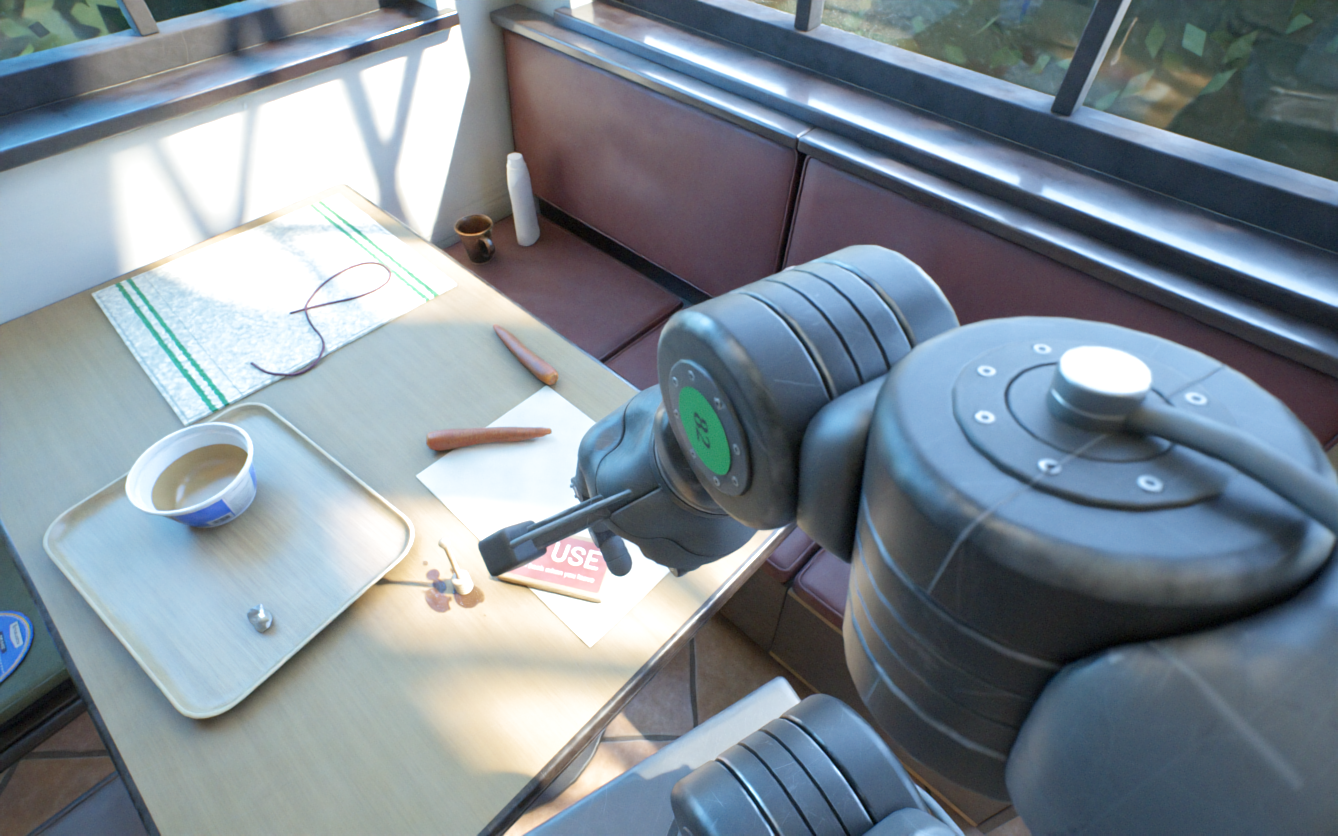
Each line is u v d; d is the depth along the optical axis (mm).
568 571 829
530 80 1569
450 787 686
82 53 1164
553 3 1488
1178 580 105
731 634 1540
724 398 188
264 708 735
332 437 982
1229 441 113
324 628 794
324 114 1394
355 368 1073
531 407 1018
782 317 189
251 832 660
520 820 1297
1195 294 876
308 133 1391
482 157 1730
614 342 1533
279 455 955
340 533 873
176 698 728
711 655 1508
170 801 678
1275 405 131
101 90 1192
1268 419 128
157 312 1154
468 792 683
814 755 406
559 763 704
